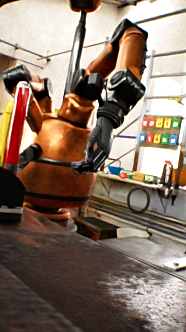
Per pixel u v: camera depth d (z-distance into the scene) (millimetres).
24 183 1150
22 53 4657
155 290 353
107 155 618
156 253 534
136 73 684
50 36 4959
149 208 2964
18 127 694
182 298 339
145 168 4283
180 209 2708
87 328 248
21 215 578
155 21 5191
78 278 356
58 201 1165
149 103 4243
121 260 449
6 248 416
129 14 5693
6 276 287
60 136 1133
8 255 391
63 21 5089
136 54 709
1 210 557
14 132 692
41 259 398
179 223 2637
